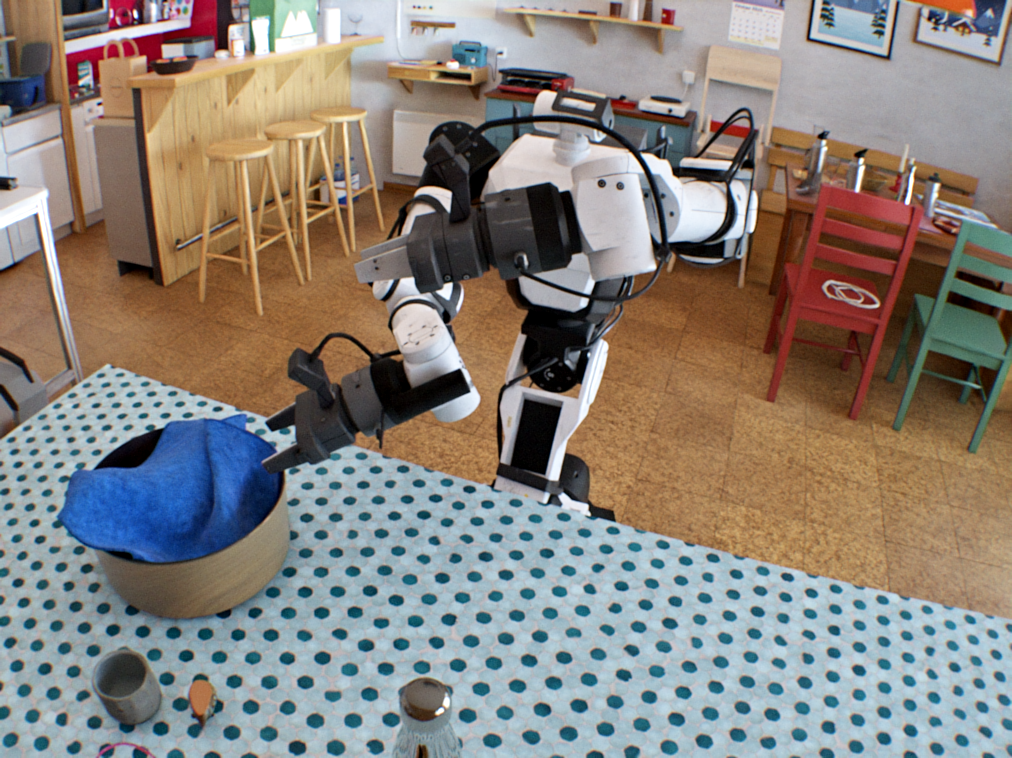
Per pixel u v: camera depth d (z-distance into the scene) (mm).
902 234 2786
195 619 880
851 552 2147
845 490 2421
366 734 763
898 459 2593
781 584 995
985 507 2342
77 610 859
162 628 859
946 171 3555
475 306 3492
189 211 3559
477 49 4182
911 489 2433
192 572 818
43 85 3597
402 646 879
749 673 858
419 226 706
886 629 914
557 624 924
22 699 721
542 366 1386
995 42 3120
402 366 919
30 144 3608
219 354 2982
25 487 1055
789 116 3823
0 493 1033
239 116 3720
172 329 3150
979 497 2394
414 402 879
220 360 2940
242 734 742
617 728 788
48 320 3176
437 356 897
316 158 4574
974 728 754
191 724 742
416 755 556
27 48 3579
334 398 919
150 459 988
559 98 1076
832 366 3204
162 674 797
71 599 874
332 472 1164
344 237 3868
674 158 3817
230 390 2753
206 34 4855
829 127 3762
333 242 4125
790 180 3182
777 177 4027
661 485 2413
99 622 849
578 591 976
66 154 3911
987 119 3350
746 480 2454
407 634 896
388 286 1099
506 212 669
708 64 3783
